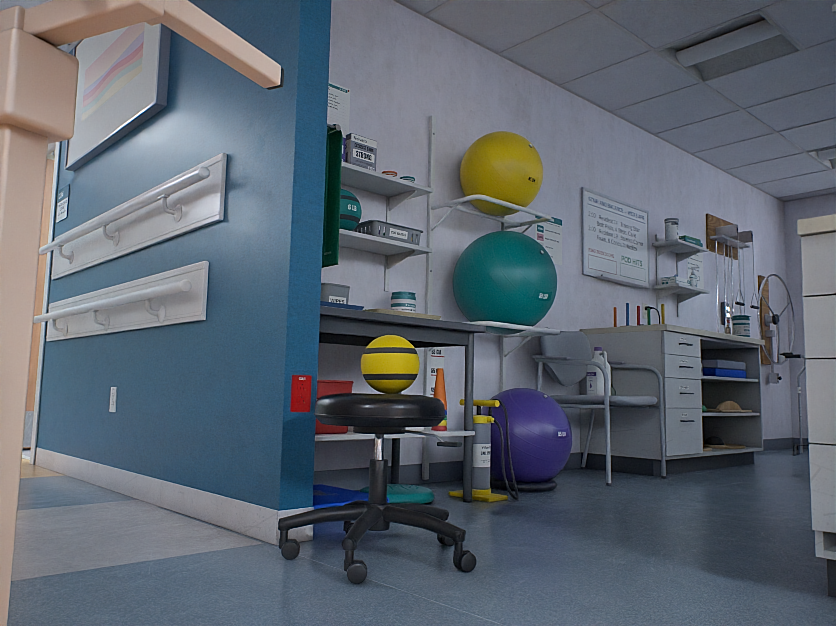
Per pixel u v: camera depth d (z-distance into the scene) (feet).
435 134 12.297
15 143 2.090
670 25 12.582
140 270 10.132
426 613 4.790
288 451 6.946
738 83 14.834
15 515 2.058
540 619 4.717
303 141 7.315
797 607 5.138
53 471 12.223
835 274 5.367
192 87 9.332
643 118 16.790
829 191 22.328
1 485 2.022
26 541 6.745
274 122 7.596
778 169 20.305
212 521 7.789
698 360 14.448
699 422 14.296
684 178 18.803
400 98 11.893
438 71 12.573
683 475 13.720
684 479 13.047
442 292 12.271
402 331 9.118
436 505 9.382
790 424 22.697
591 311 15.382
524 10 12.187
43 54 2.113
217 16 8.941
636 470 13.739
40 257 16.557
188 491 8.300
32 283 2.125
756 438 16.599
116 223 10.882
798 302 22.939
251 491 7.248
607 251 15.908
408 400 6.003
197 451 8.250
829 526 5.244
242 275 7.822
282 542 6.245
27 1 12.276
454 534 5.926
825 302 5.401
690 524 8.403
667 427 13.399
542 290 11.341
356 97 11.236
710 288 19.429
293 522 6.236
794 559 6.686
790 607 5.133
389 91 11.732
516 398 11.050
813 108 16.039
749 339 16.121
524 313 11.364
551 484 11.024
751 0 11.753
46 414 12.966
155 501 8.973
